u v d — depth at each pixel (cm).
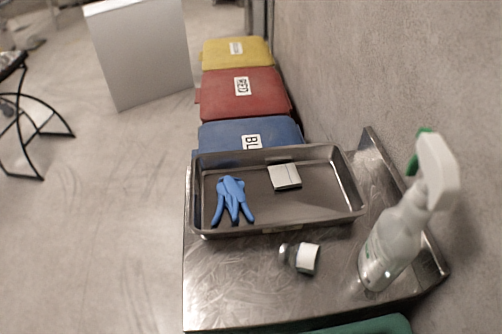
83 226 151.2
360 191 52.0
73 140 203.6
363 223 52.5
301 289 44.1
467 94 32.3
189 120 217.4
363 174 61.0
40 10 535.9
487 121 29.6
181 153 192.5
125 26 185.9
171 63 225.5
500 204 28.6
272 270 46.4
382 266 37.7
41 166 184.3
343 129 77.7
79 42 350.8
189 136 204.5
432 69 38.5
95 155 191.7
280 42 148.5
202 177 60.1
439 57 36.5
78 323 113.8
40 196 165.3
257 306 42.2
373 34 54.1
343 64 71.8
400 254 34.2
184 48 223.1
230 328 39.9
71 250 140.2
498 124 28.0
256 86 119.1
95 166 184.2
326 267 46.6
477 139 31.7
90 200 164.2
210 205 55.3
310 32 95.3
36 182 173.6
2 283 122.5
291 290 44.0
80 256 138.1
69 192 168.2
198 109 227.3
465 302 34.4
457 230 36.6
